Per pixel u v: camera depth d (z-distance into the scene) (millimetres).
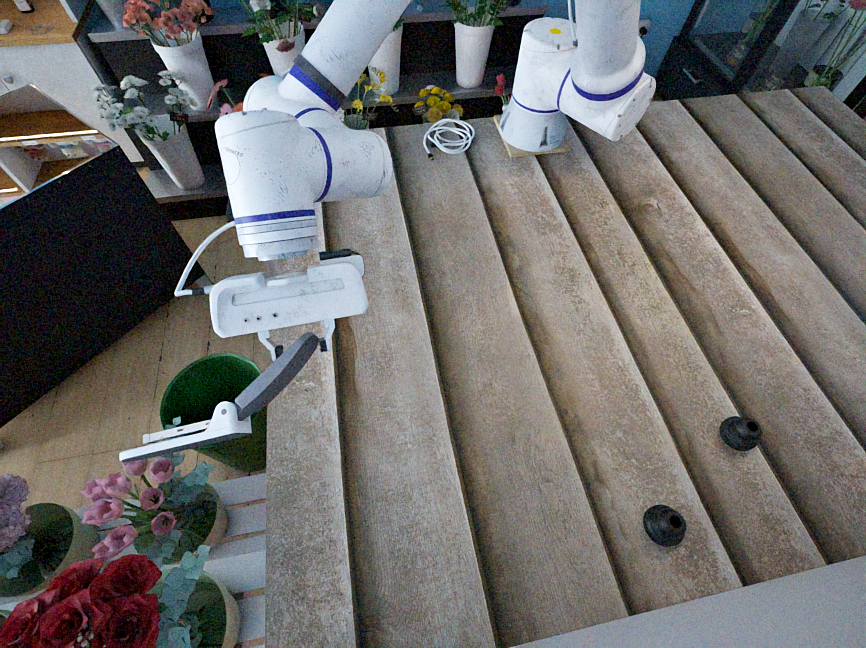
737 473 828
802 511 795
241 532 1267
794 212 1213
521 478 812
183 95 1852
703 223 1180
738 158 1333
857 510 799
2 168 1370
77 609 569
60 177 1361
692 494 806
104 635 565
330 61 646
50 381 1684
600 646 530
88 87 2080
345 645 672
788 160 1335
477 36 2052
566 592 718
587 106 1050
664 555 751
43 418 1737
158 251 1770
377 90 2216
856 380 941
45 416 1741
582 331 986
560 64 1088
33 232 1379
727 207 1216
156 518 923
